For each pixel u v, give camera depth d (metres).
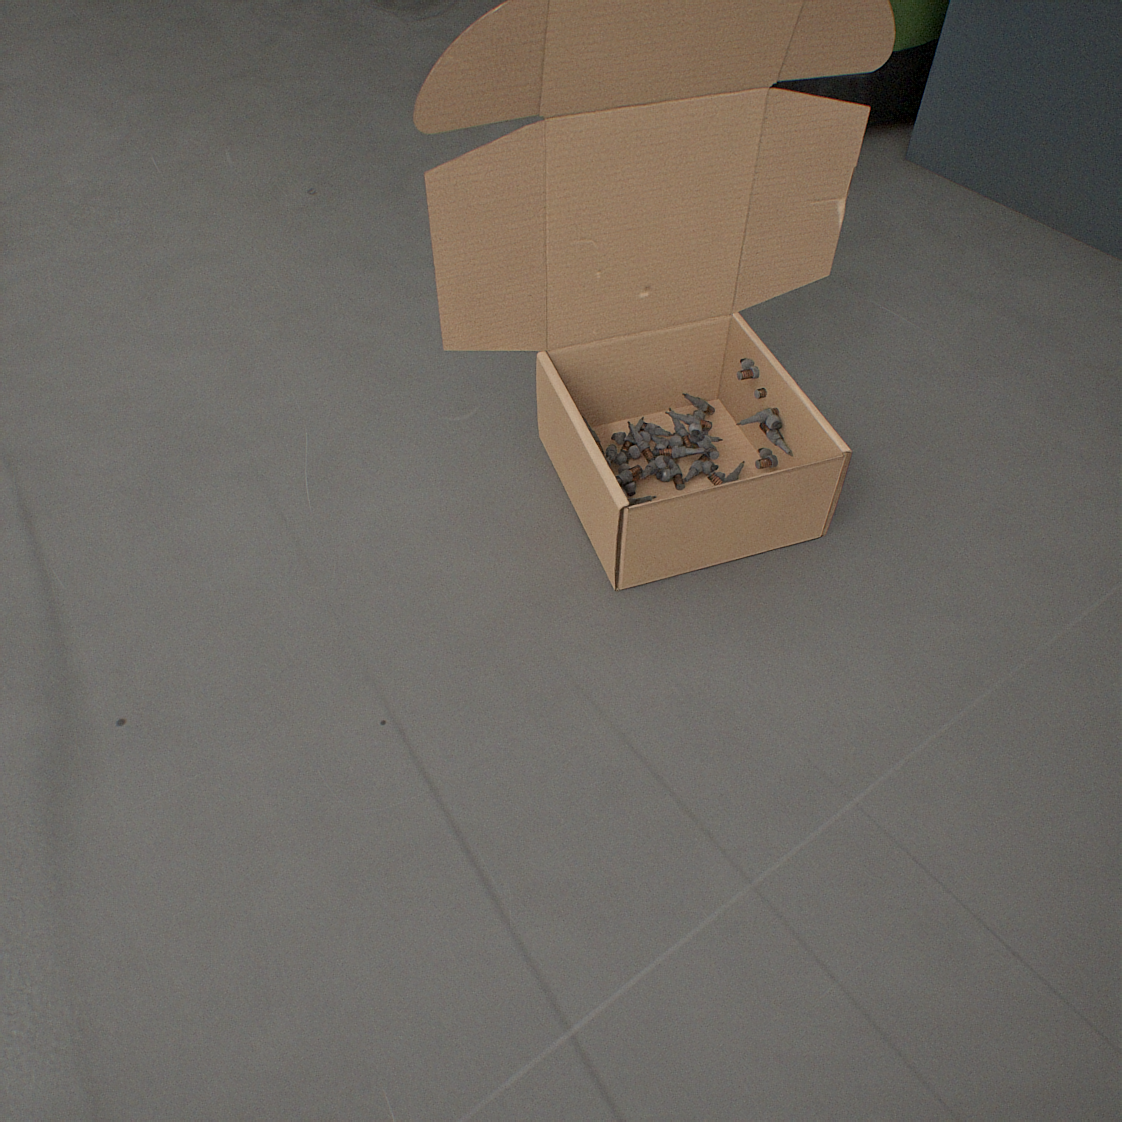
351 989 0.588
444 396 0.988
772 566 0.829
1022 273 1.157
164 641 0.770
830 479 0.793
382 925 0.615
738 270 0.871
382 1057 0.562
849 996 0.587
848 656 0.763
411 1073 0.556
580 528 0.859
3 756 0.698
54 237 1.204
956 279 1.147
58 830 0.659
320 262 1.167
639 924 0.616
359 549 0.840
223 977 0.593
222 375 1.011
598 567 0.827
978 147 1.264
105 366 1.021
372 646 0.768
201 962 0.599
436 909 0.622
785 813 0.670
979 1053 0.565
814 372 1.020
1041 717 0.725
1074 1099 0.549
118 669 0.751
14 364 1.023
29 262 1.163
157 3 1.792
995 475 0.910
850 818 0.668
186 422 0.958
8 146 1.379
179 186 1.298
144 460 0.919
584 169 0.746
